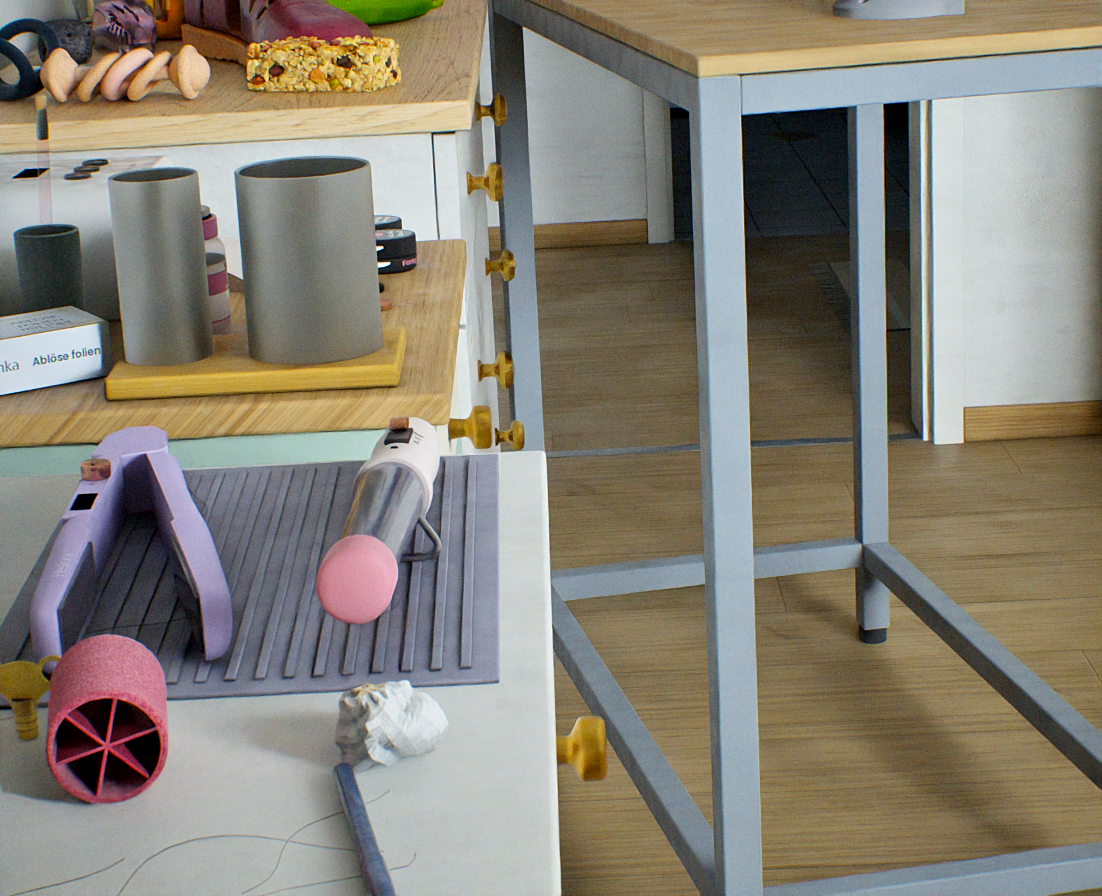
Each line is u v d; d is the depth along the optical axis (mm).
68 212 1677
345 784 889
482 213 2642
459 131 2036
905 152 6776
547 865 833
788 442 4066
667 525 3679
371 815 880
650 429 4195
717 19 2221
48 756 892
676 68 2048
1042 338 3986
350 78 1998
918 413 4077
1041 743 2825
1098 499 3692
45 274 1596
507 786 898
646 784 2452
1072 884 2229
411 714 912
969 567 3426
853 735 2876
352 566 957
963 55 2006
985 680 2730
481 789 897
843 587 3373
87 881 840
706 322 2024
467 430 1699
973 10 2184
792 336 4786
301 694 997
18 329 1515
